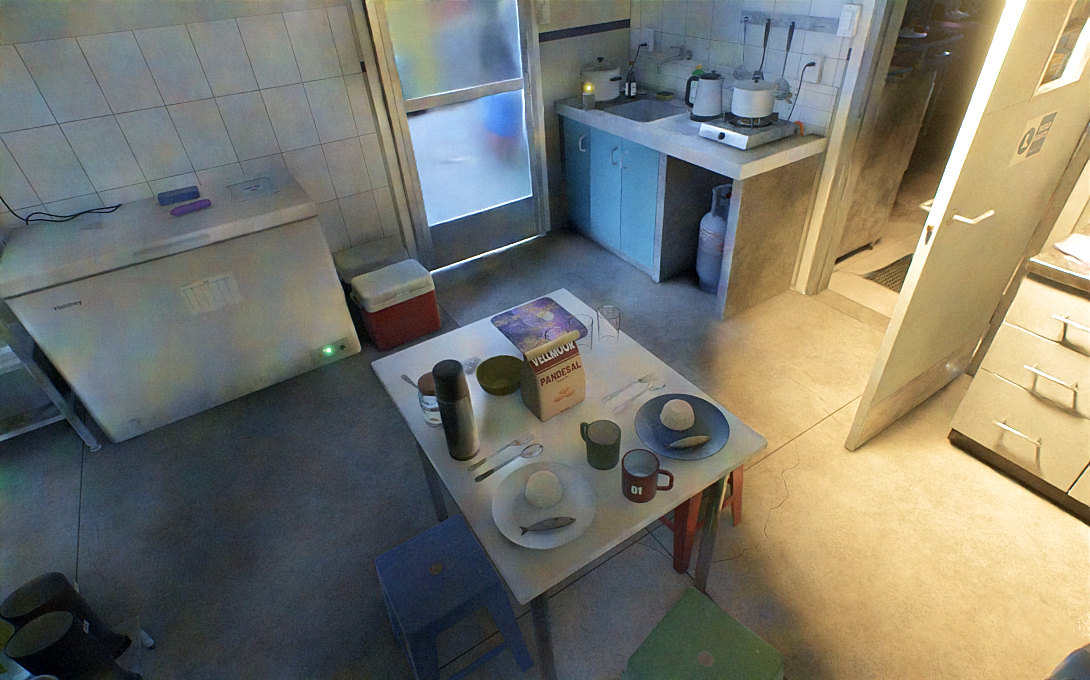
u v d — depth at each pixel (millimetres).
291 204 2412
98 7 2256
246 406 2684
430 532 1546
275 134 2812
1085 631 1680
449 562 1470
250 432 2541
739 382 2641
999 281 2246
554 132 3678
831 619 1746
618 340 1720
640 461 1264
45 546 2109
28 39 2194
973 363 2562
